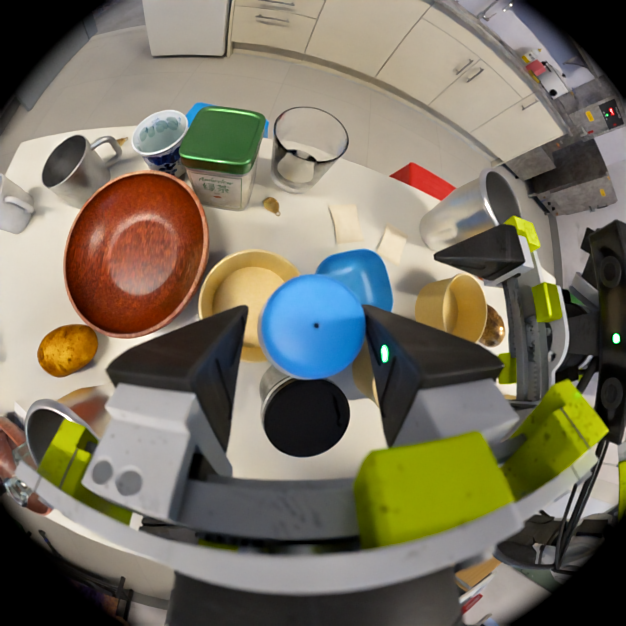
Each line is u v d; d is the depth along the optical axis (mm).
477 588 656
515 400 116
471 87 925
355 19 666
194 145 179
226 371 70
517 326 125
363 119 1231
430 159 1378
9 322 175
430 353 57
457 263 123
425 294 361
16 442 126
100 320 211
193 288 233
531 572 706
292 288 85
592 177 1012
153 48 703
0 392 152
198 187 237
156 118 195
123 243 246
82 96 662
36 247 199
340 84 1198
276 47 952
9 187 119
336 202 343
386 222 368
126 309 242
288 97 1092
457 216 283
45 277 208
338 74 1171
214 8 529
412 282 379
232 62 983
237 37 806
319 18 684
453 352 56
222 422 62
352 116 1209
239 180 223
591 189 1122
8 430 123
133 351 53
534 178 1720
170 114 198
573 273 1741
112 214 230
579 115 707
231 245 299
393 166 1274
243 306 101
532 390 118
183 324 280
